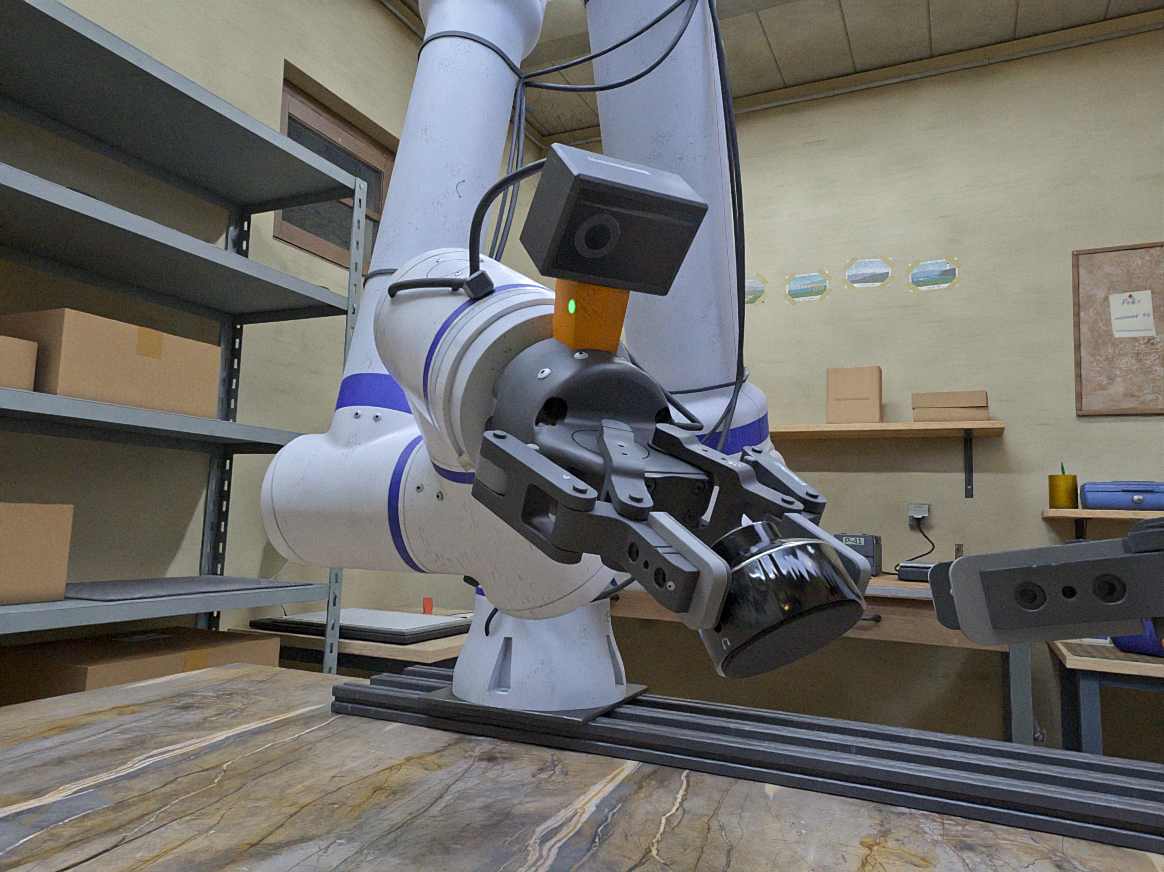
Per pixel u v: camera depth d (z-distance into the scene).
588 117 3.370
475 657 0.889
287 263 2.198
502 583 0.523
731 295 0.786
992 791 0.674
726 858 0.578
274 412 2.148
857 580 0.262
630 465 0.285
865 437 2.811
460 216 0.639
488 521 0.494
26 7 1.284
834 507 2.862
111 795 0.671
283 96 2.293
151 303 1.833
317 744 0.828
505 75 0.699
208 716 0.931
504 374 0.365
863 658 2.769
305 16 2.280
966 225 2.781
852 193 2.956
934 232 2.822
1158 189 2.561
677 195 0.341
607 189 0.324
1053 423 2.607
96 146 1.720
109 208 1.330
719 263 0.767
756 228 3.095
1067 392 2.601
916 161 2.874
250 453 1.951
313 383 2.277
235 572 2.028
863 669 2.765
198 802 0.658
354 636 1.853
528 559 0.506
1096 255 2.597
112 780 0.707
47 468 1.625
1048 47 2.717
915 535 2.741
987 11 2.635
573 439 0.316
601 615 0.913
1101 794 0.664
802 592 0.232
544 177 0.341
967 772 0.706
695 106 0.725
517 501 0.279
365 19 2.508
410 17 2.713
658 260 0.356
